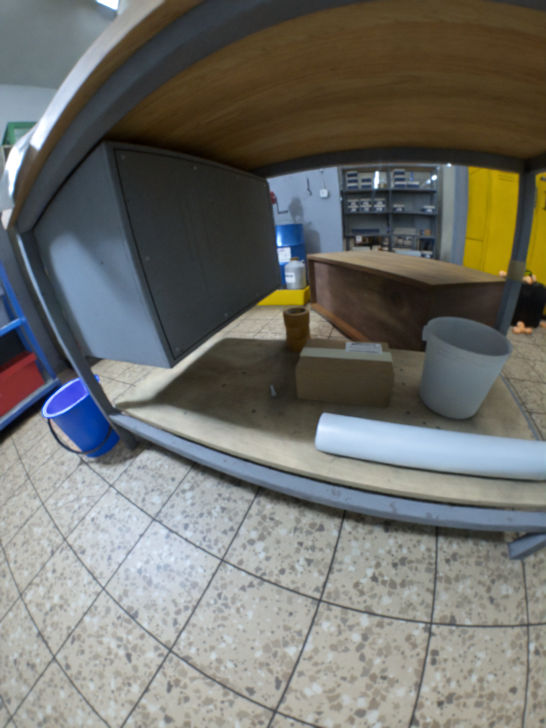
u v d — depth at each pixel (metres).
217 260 0.477
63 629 0.247
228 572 0.421
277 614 0.334
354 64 0.138
